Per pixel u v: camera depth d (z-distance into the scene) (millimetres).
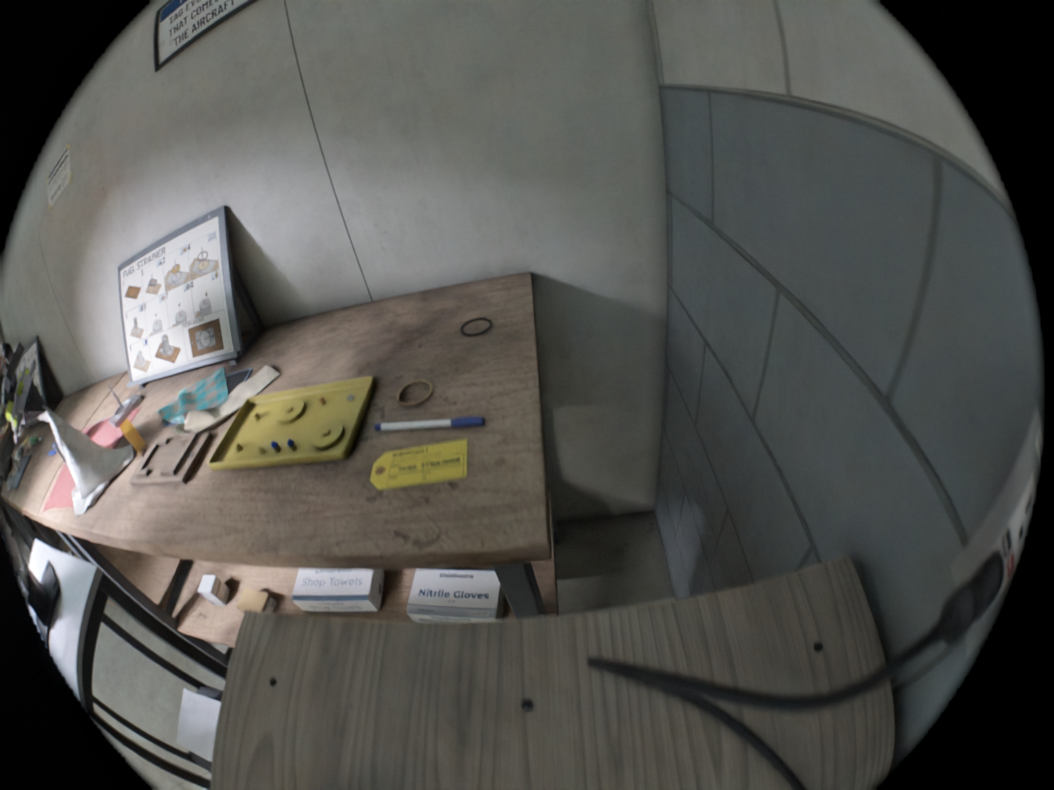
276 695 279
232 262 819
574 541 1357
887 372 253
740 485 608
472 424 534
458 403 580
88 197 655
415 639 317
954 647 125
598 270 872
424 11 550
